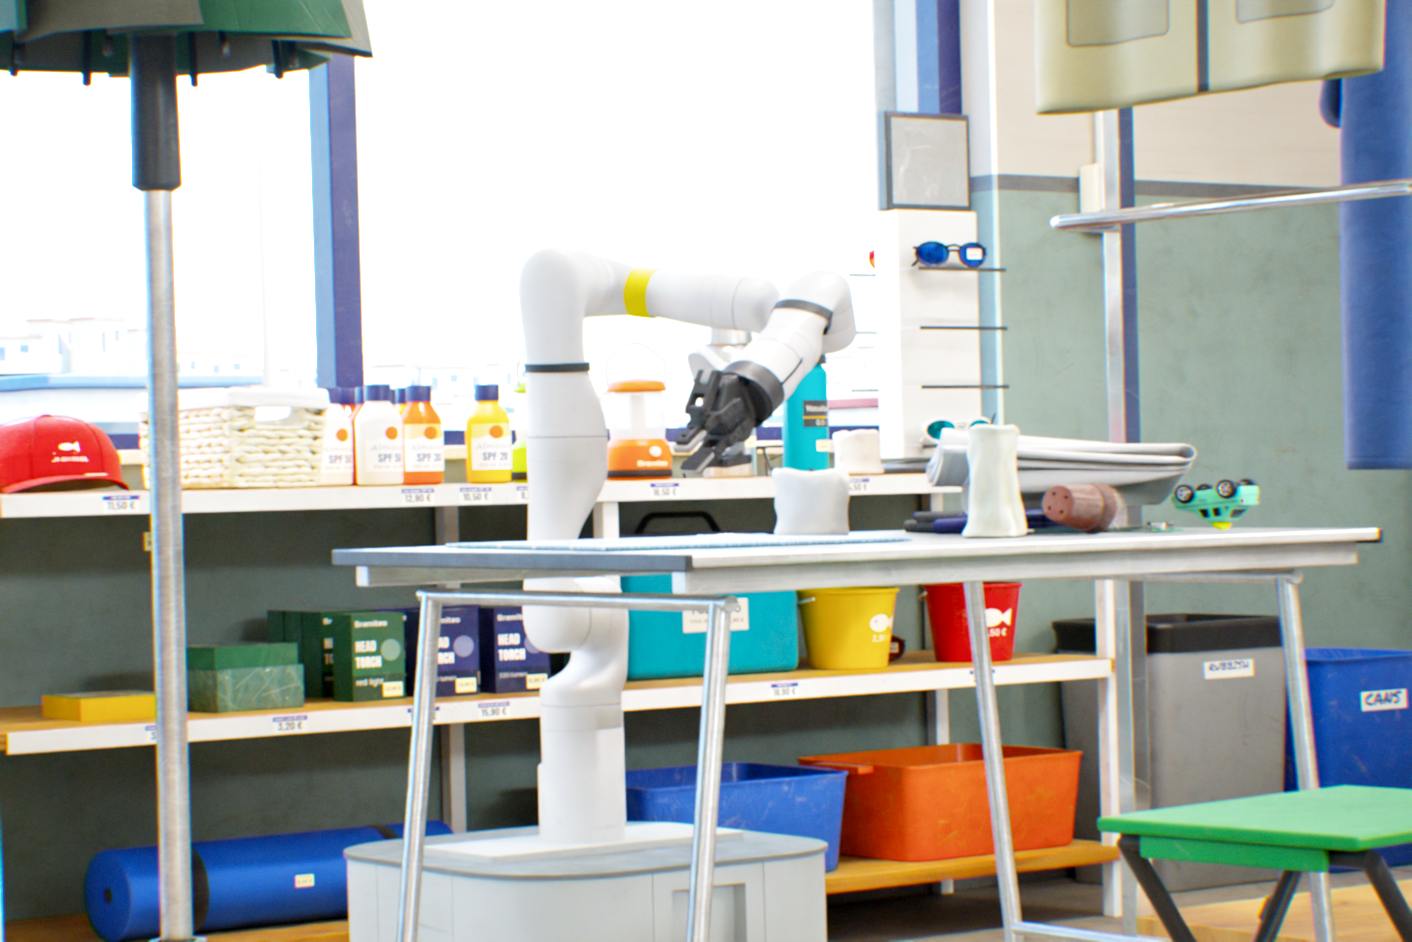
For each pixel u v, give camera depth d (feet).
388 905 12.719
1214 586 19.871
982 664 11.873
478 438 15.530
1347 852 8.997
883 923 17.381
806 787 16.446
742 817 16.240
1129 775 12.452
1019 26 19.036
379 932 12.772
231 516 16.116
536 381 12.891
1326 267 20.438
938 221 17.585
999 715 18.897
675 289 12.755
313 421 14.941
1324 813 9.461
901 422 17.438
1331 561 10.673
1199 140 19.836
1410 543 20.838
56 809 15.578
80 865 15.645
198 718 14.410
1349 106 12.885
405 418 15.449
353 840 15.191
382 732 16.584
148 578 15.859
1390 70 12.793
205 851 14.781
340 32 8.965
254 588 16.183
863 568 9.581
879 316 17.554
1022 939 11.957
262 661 14.839
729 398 12.008
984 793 17.119
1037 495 10.839
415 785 10.527
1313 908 10.781
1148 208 11.865
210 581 16.047
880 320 17.548
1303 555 10.602
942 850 16.972
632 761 17.447
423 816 10.532
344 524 16.473
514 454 16.019
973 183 19.084
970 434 10.433
